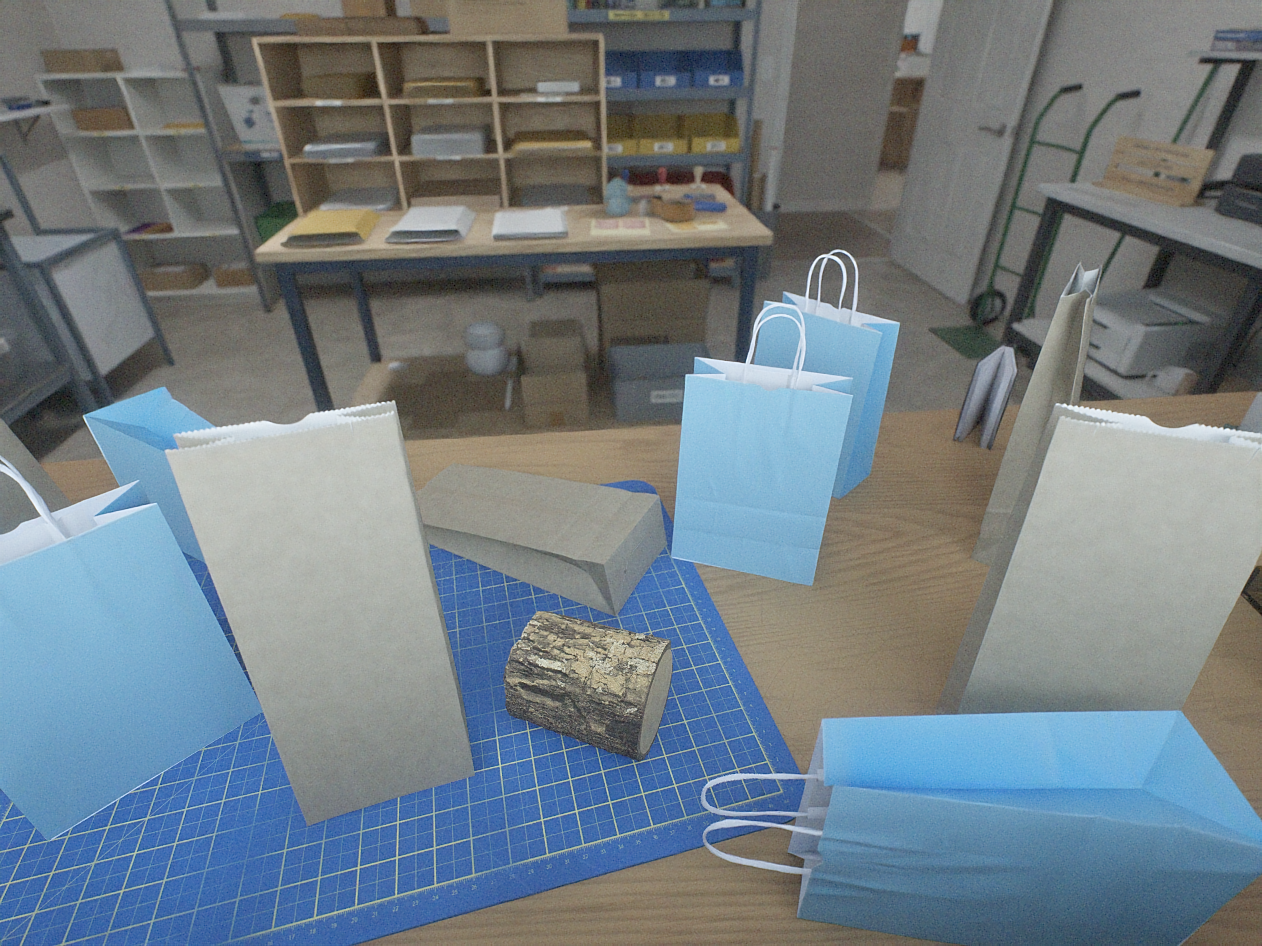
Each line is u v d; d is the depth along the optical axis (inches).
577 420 92.57
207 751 20.86
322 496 15.41
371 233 79.72
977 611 19.49
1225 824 13.28
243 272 155.91
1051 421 16.04
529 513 27.66
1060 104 126.08
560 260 78.88
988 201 140.63
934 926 16.11
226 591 15.50
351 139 86.87
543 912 17.11
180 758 20.53
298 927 16.76
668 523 30.25
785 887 17.57
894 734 15.04
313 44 87.55
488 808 19.28
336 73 86.21
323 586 16.20
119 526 17.46
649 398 91.66
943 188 156.11
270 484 14.93
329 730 17.80
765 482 25.52
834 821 14.39
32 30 130.30
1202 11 97.76
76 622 17.41
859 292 161.57
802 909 16.69
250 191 150.63
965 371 124.57
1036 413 24.74
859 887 15.67
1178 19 101.54
